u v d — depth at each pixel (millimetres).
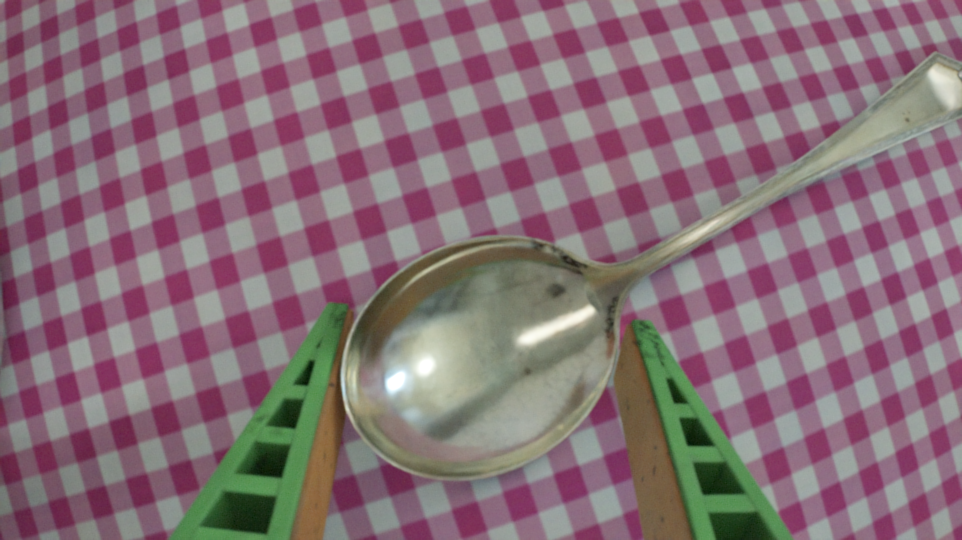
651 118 155
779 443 145
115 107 151
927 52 161
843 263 151
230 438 141
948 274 152
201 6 156
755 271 150
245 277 146
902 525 143
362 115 153
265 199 149
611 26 158
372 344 125
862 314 150
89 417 140
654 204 152
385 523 140
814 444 145
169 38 154
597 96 155
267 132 151
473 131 153
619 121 154
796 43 160
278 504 90
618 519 141
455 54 155
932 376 148
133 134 150
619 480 143
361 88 154
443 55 155
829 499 143
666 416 111
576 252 150
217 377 143
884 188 155
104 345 143
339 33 155
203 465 140
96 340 143
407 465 116
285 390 110
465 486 141
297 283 146
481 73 155
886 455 145
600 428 144
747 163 154
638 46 157
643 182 152
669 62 157
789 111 157
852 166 155
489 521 140
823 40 160
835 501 143
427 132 152
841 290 150
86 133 150
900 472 144
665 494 102
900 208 154
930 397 147
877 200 154
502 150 152
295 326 145
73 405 141
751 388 146
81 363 142
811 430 145
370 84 154
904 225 153
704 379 146
